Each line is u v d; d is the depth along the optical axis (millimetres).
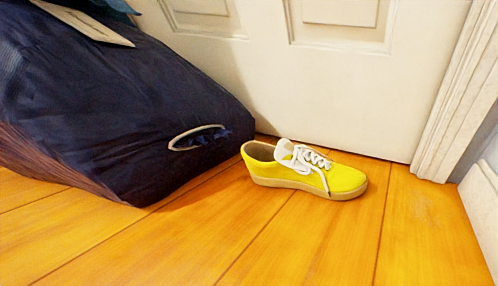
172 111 271
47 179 274
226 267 203
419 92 321
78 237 216
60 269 186
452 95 277
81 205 255
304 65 347
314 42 324
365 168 412
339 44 316
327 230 258
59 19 208
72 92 193
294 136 474
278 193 314
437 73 295
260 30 328
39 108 178
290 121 445
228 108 362
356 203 311
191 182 317
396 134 388
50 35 189
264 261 213
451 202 338
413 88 320
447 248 252
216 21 346
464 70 252
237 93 435
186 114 289
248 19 322
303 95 389
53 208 247
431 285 208
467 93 269
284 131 472
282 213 277
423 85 312
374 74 323
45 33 186
